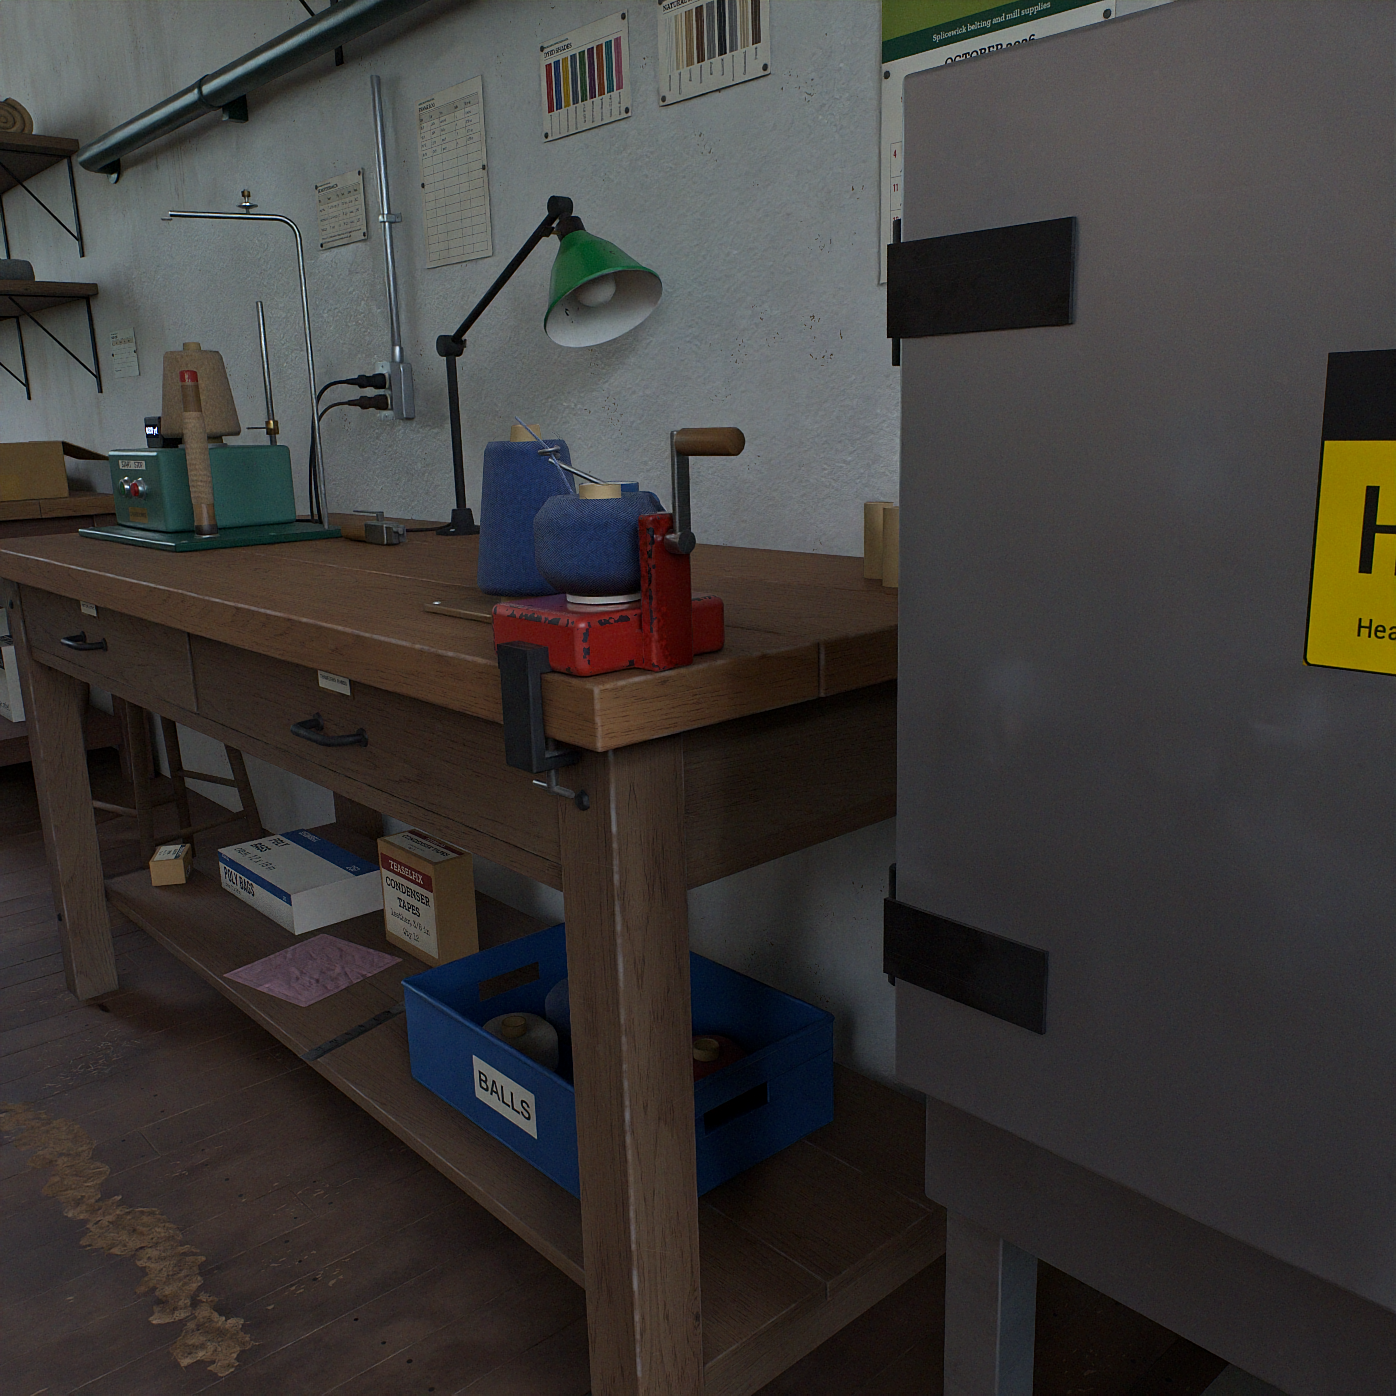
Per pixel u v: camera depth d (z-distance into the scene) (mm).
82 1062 2131
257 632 1315
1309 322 476
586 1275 1114
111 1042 2197
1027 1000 628
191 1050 2161
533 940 1755
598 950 1009
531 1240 1343
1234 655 521
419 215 2258
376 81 2255
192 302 3086
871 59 1476
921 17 1412
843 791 1164
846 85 1510
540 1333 1470
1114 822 577
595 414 1980
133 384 3489
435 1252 1618
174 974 2463
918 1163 1436
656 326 1837
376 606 1291
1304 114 465
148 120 2847
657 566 903
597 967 1014
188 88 2669
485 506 1191
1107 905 587
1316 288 472
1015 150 555
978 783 631
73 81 3429
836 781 1155
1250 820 528
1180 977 565
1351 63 450
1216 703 530
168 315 3214
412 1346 1455
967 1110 675
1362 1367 566
